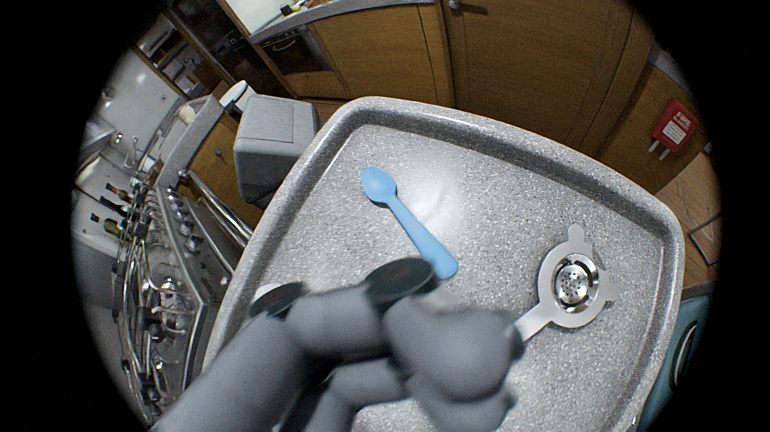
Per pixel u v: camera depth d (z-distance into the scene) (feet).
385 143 0.926
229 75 6.336
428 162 0.839
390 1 2.245
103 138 1.716
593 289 0.499
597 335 0.470
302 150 2.200
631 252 0.509
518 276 0.622
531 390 0.480
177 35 6.362
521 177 0.724
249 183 2.249
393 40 3.094
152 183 1.827
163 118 4.643
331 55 4.006
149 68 2.933
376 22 2.794
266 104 2.229
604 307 0.493
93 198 1.214
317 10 2.719
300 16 2.929
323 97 6.163
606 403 0.349
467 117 0.751
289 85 5.861
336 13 2.733
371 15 2.664
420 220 0.768
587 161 0.575
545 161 0.653
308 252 0.839
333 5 2.549
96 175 1.475
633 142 2.170
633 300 0.454
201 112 2.011
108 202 1.327
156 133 4.595
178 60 7.907
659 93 1.113
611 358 0.417
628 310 0.451
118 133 2.940
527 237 0.653
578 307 0.501
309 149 0.901
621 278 0.499
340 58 4.023
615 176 0.526
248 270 0.786
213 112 2.179
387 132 0.946
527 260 0.630
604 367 0.415
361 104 0.923
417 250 0.735
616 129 2.282
